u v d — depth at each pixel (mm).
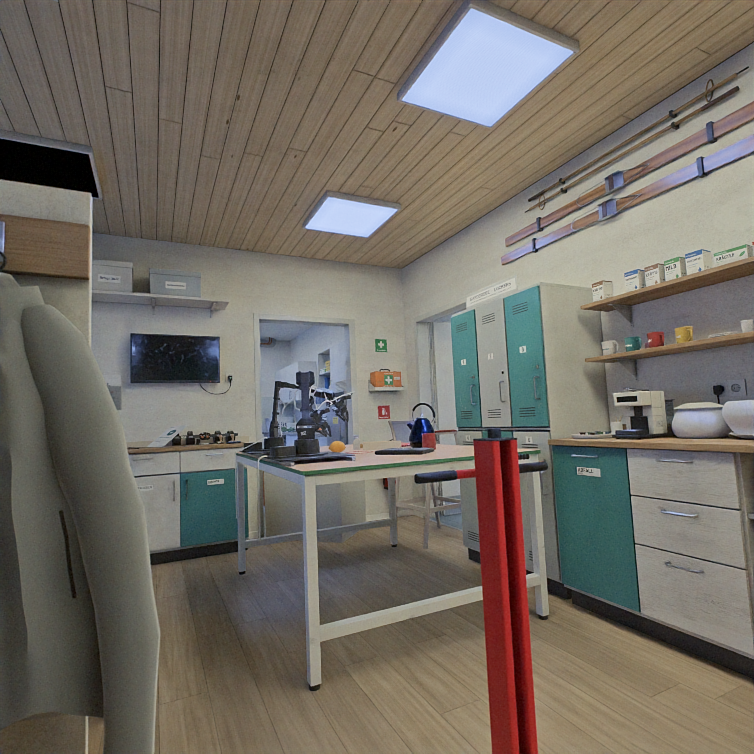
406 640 2189
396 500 4109
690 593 1906
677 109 2454
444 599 2100
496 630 894
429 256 4733
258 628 2385
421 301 4877
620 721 1558
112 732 684
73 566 725
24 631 666
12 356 694
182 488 3651
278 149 2859
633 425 2381
